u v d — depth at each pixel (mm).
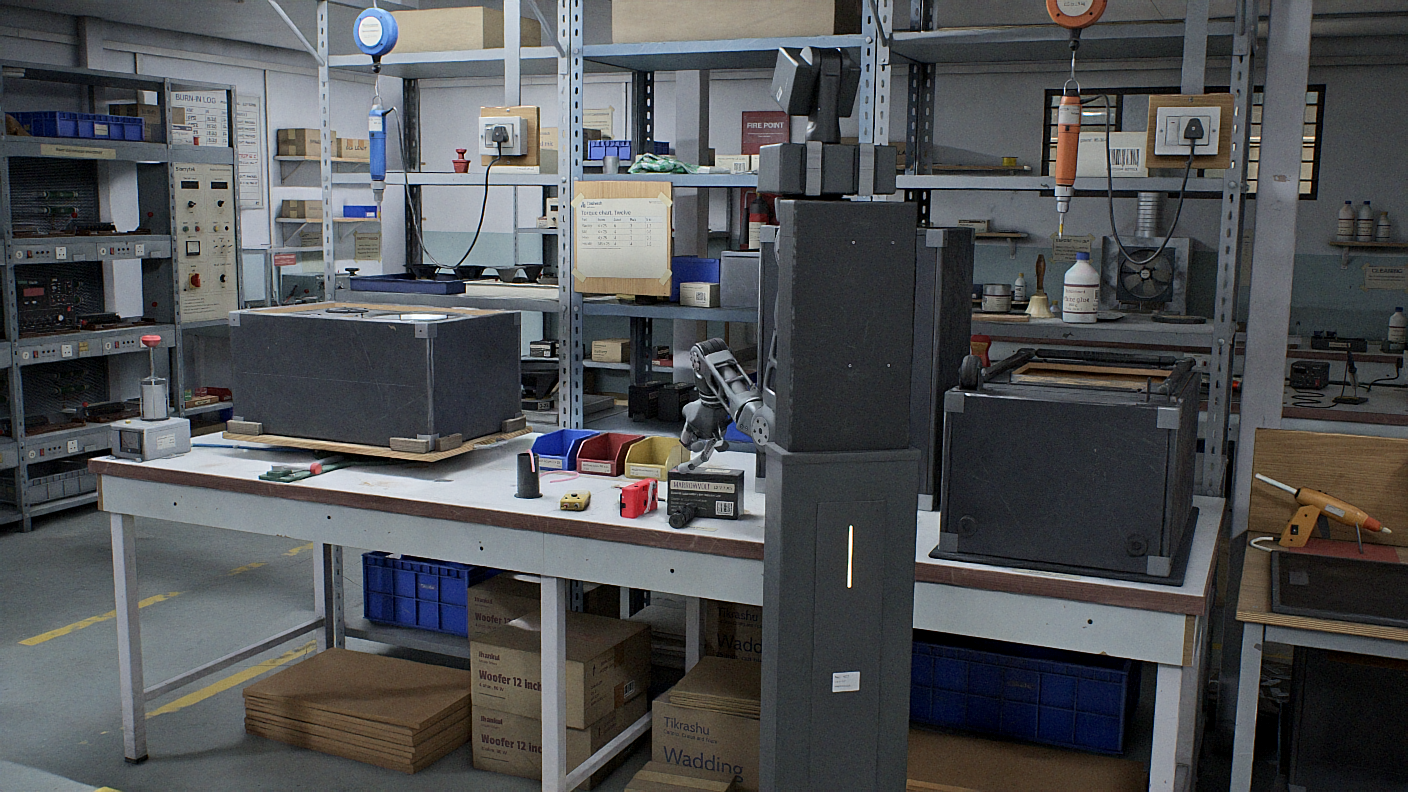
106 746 3505
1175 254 6758
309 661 3788
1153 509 2308
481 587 4001
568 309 3660
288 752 3488
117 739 3551
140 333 6215
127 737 3396
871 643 2179
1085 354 2920
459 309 3483
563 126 3589
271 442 3266
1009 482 2404
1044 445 2370
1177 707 2312
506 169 3764
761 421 2408
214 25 6749
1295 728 2882
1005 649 3705
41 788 3249
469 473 3171
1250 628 2248
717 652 3675
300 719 3511
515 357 3414
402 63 3795
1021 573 2373
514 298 3773
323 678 3656
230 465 3226
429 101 8775
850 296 2098
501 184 3832
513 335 3397
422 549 2907
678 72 5022
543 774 2880
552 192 8492
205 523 3159
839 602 2156
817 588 2144
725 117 7946
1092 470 2341
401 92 4319
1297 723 2879
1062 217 2587
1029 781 2921
